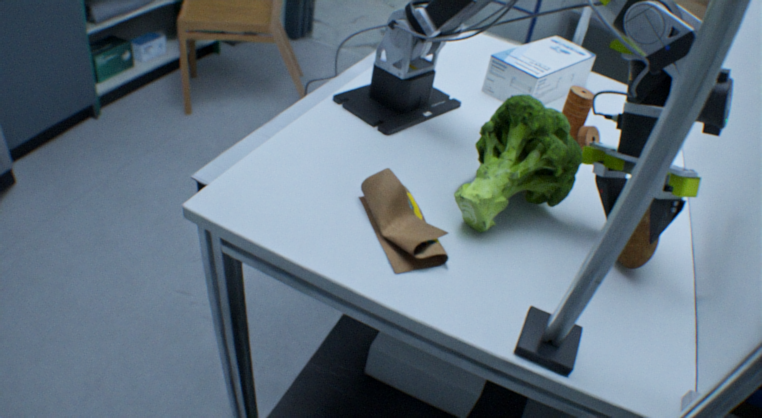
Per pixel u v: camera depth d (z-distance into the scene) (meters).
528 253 0.569
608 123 0.879
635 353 0.471
